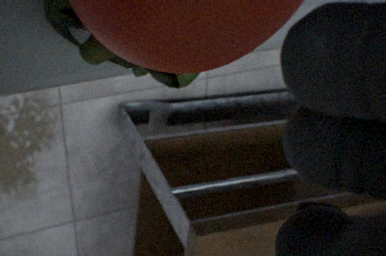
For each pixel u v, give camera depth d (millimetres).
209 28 108
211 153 1286
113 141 1374
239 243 1037
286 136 89
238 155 1320
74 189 1406
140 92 1330
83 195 1426
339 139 84
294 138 88
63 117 1289
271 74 1447
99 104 1306
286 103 1475
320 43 69
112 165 1410
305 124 87
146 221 1321
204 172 1308
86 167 1384
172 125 1376
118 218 1509
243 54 125
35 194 1370
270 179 1162
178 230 1066
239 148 1309
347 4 72
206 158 1288
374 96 67
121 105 1313
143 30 110
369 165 81
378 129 81
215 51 116
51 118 1278
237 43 115
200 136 1248
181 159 1262
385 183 81
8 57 163
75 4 118
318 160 85
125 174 1441
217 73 1383
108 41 120
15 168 1310
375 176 82
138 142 1225
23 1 156
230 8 105
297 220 95
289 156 90
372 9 69
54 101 1259
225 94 1426
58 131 1303
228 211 1406
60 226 1450
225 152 1300
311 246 91
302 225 94
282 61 74
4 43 160
